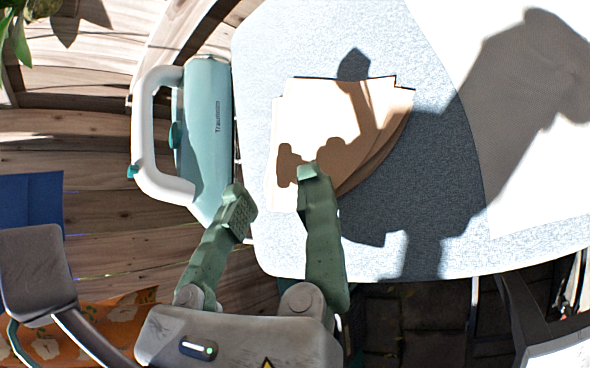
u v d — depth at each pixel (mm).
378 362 919
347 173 161
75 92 416
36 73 257
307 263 91
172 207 754
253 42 250
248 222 159
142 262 619
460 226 110
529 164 75
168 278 674
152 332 68
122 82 479
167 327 69
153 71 244
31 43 174
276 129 208
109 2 226
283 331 56
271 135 213
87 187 524
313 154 181
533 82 64
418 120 128
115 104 563
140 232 641
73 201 478
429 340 748
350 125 156
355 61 158
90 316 232
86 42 286
